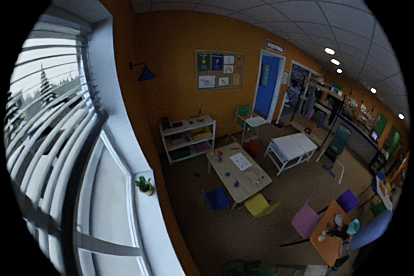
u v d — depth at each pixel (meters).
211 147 2.486
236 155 1.733
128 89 0.801
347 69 1.429
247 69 2.100
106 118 0.582
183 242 0.970
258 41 1.801
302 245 0.772
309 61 2.835
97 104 0.531
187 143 2.086
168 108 1.897
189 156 2.269
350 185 1.221
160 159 2.280
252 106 2.739
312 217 0.829
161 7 0.858
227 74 1.984
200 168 2.157
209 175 2.031
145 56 1.282
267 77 3.167
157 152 2.133
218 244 1.070
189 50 1.499
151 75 1.016
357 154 1.934
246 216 1.391
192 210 1.494
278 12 0.776
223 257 0.906
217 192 1.455
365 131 1.579
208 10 1.112
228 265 0.678
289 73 2.694
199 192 1.753
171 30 1.209
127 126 0.734
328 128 3.332
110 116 0.632
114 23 0.346
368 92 1.523
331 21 0.334
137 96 1.194
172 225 0.935
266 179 1.365
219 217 1.408
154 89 1.619
